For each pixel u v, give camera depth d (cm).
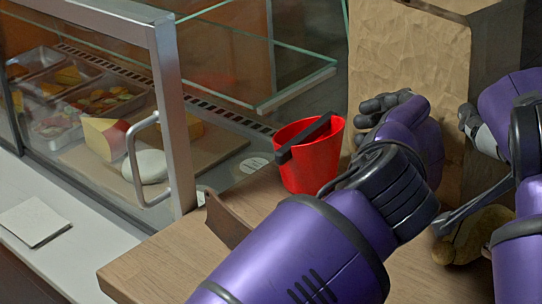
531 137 62.3
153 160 154.5
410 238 72.8
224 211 100.5
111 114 177.6
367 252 66.6
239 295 63.9
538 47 381.1
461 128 95.8
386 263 102.9
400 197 72.2
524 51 377.2
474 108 98.1
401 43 108.2
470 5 111.6
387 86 114.3
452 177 110.3
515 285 58.4
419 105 93.7
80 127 170.5
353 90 121.2
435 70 104.8
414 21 104.4
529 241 58.0
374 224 70.5
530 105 65.6
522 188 62.9
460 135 105.7
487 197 72.9
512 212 102.4
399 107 91.7
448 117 105.9
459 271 100.3
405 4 104.1
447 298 95.9
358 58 117.2
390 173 72.2
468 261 99.3
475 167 110.7
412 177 73.5
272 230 68.0
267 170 125.0
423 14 102.5
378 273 67.0
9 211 137.4
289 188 118.1
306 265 65.0
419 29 104.3
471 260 99.5
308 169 113.7
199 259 106.1
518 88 83.7
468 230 99.5
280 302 63.7
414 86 109.5
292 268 64.8
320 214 67.5
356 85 120.1
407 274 100.6
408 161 74.5
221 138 166.3
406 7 104.6
